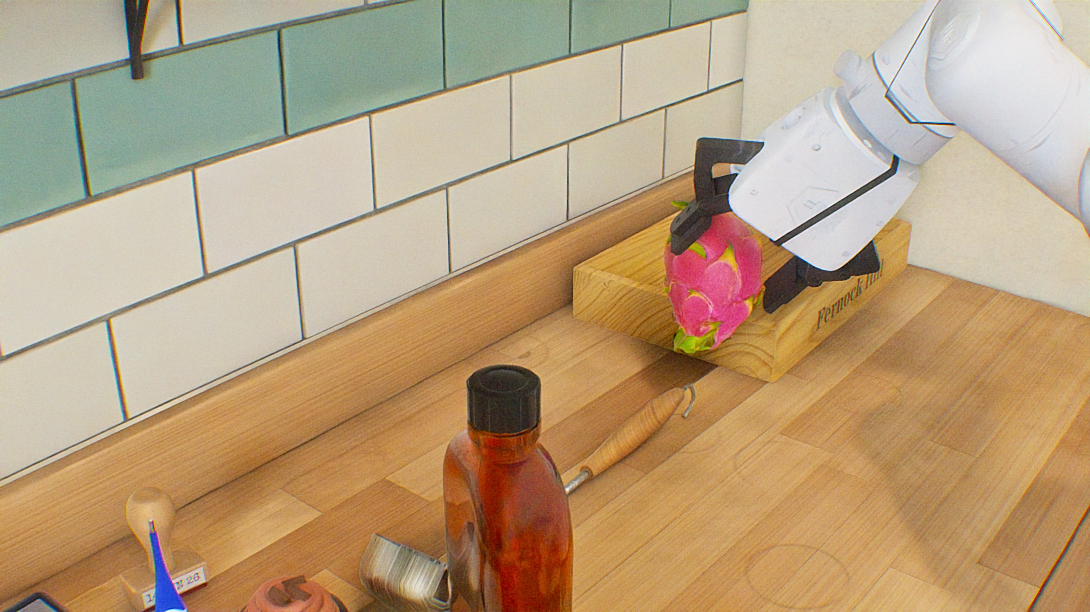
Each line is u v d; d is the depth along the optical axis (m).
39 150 0.611
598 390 0.908
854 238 0.772
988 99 0.584
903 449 0.829
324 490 0.779
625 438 0.785
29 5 0.579
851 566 0.705
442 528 0.742
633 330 0.988
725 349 0.935
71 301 0.655
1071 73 0.588
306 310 0.812
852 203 0.751
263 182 0.749
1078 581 0.683
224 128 0.711
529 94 0.939
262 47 0.716
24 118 0.598
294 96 0.748
